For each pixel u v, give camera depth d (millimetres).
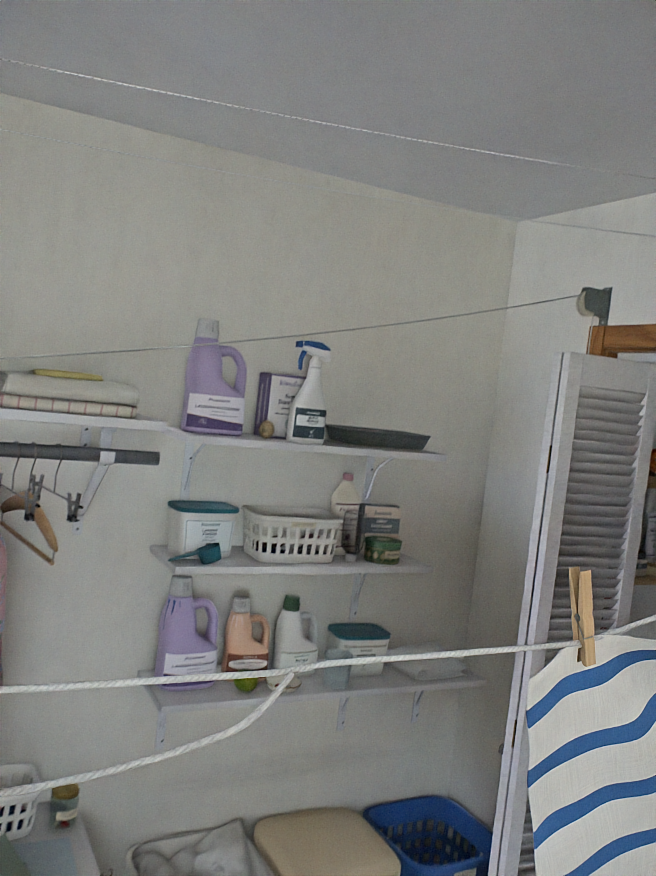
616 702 608
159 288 2049
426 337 2425
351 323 2306
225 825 2241
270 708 2314
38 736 2026
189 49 1478
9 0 1358
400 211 2341
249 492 2217
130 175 1989
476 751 2525
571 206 2275
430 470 2481
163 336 2066
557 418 1993
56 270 1933
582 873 613
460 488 2539
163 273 2050
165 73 1609
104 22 1403
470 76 1460
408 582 2486
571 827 604
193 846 2201
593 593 2074
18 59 1621
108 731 2106
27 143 1877
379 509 2303
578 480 2031
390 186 2275
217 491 2175
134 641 2113
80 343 1975
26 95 1837
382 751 2506
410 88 1547
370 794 2502
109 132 1956
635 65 1342
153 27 1401
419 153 1945
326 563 2112
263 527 2203
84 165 1938
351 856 2148
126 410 1765
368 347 2339
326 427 2238
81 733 2074
